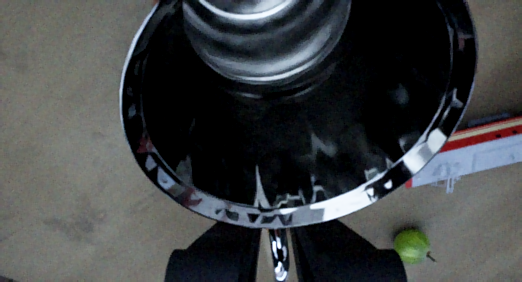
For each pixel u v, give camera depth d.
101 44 0.207
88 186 0.256
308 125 0.159
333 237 0.158
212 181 0.137
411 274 0.356
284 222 0.141
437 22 0.114
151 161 0.121
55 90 0.218
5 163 0.239
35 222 0.267
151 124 0.120
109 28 0.203
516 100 0.263
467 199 0.310
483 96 0.258
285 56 0.195
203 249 0.150
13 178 0.246
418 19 0.123
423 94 0.131
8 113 0.222
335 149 0.150
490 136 0.251
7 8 0.192
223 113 0.157
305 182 0.147
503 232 0.339
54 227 0.272
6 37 0.199
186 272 0.130
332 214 0.142
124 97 0.106
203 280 0.130
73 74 0.214
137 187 0.262
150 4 0.200
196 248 0.151
